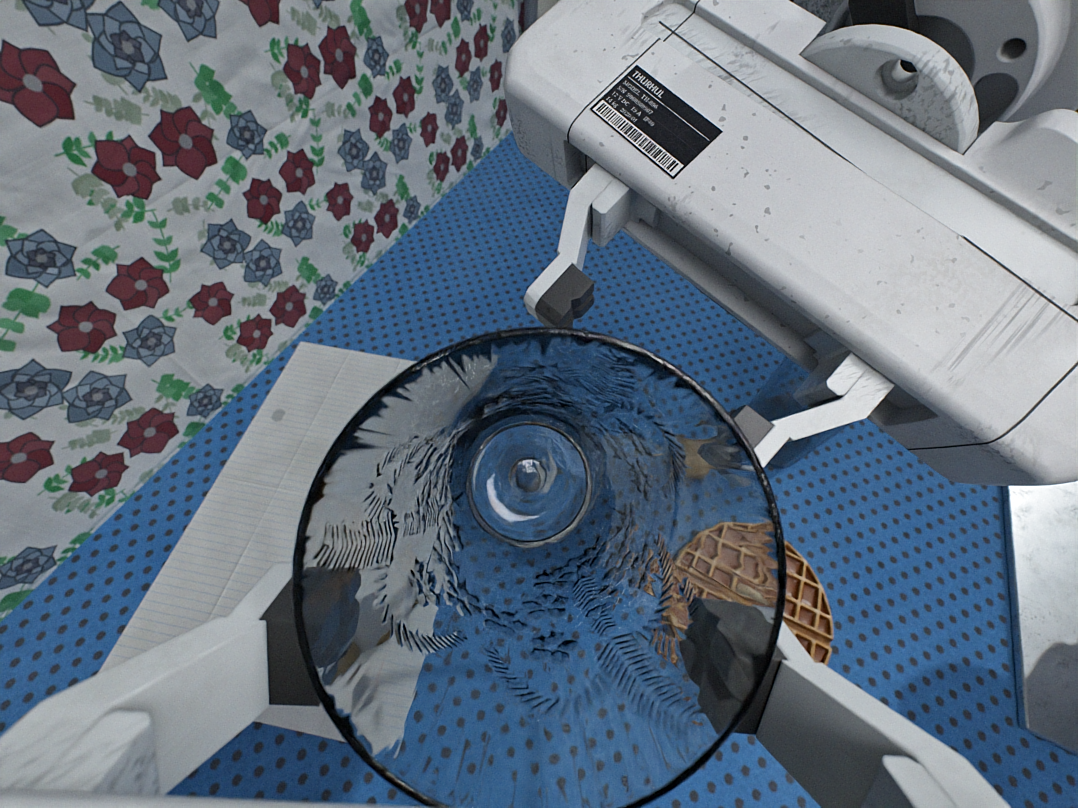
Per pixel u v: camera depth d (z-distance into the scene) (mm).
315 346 629
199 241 464
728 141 127
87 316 402
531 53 138
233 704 70
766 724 81
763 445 123
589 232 153
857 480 556
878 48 115
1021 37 119
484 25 735
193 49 394
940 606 482
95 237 385
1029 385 109
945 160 120
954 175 122
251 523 497
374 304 675
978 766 410
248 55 436
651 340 662
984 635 469
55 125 336
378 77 585
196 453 538
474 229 777
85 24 329
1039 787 404
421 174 741
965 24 125
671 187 128
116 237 398
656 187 129
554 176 166
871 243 119
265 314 573
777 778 399
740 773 400
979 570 504
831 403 121
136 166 391
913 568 502
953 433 118
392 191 695
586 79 135
